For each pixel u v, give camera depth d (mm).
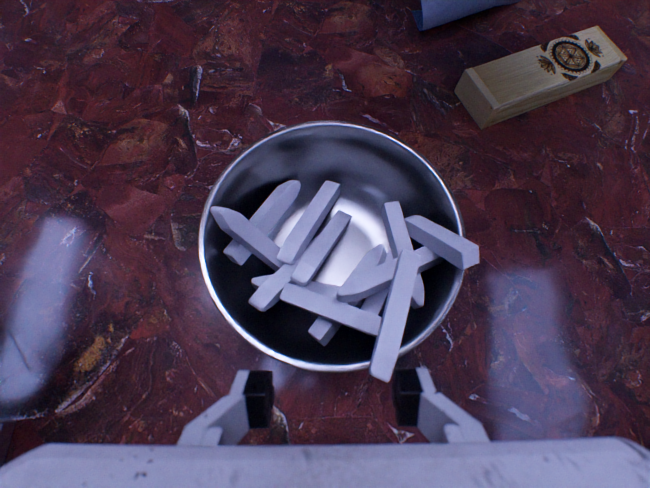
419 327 278
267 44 443
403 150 308
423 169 305
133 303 331
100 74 415
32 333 317
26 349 312
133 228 355
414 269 267
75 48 426
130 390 307
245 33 447
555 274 364
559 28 485
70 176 370
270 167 331
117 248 347
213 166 383
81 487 95
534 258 369
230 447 108
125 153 382
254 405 142
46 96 401
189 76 420
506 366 331
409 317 306
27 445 288
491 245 371
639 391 330
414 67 444
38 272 335
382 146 319
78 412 298
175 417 302
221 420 130
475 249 248
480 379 326
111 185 369
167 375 312
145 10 452
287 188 327
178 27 445
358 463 101
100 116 396
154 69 421
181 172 378
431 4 425
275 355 243
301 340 303
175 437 297
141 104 404
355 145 331
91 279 336
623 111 442
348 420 309
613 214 392
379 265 284
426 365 328
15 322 319
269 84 423
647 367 338
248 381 147
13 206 355
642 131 434
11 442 288
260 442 300
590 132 428
